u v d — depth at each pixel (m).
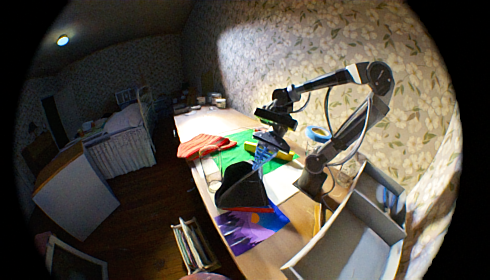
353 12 0.165
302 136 0.654
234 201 0.364
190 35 1.918
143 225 0.908
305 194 0.376
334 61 0.356
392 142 0.244
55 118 1.308
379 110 0.148
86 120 2.252
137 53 2.373
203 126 0.848
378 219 0.134
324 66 0.406
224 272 0.664
